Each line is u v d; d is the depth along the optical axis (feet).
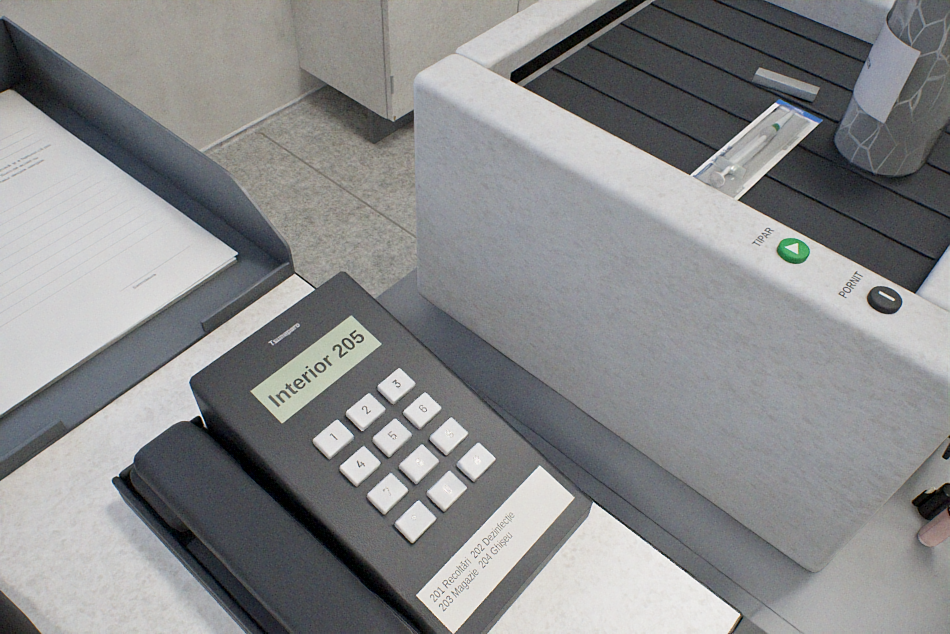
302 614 1.172
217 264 1.817
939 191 1.666
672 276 1.483
